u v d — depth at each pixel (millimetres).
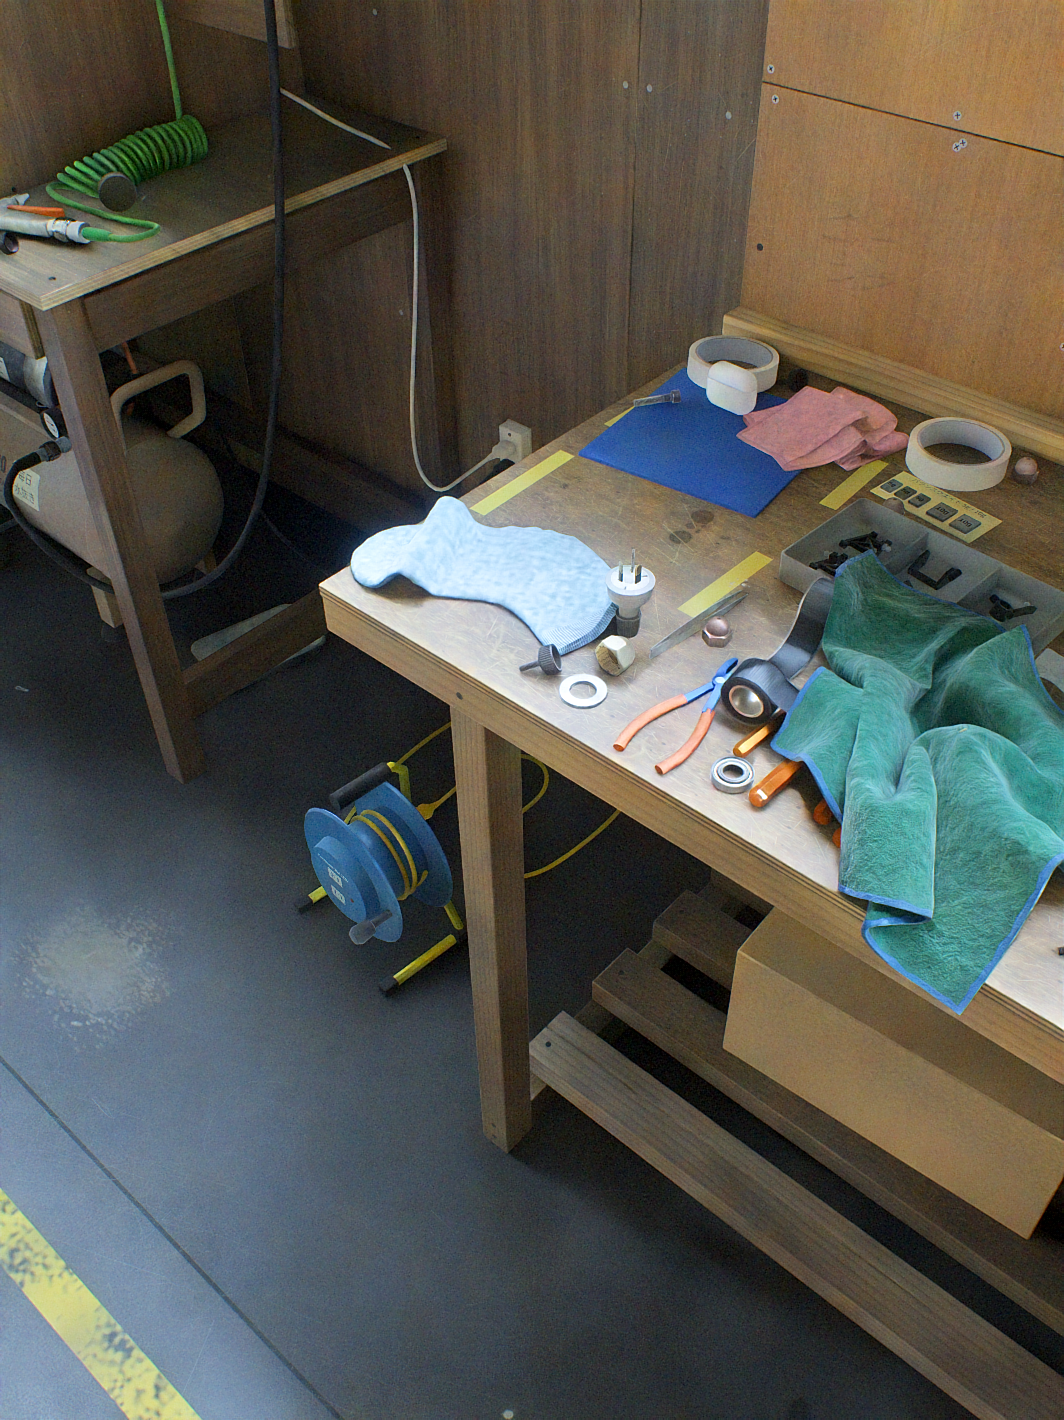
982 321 1238
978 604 1070
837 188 1267
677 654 1031
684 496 1196
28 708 2120
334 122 1805
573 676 1009
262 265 1665
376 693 2137
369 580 1093
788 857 875
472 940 1285
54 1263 1442
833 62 1202
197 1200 1496
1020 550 1129
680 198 1579
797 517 1169
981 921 801
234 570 2390
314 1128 1562
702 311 1648
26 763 2026
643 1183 1506
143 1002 1697
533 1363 1359
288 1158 1534
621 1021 1629
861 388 1333
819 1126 1447
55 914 1806
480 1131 1557
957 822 825
